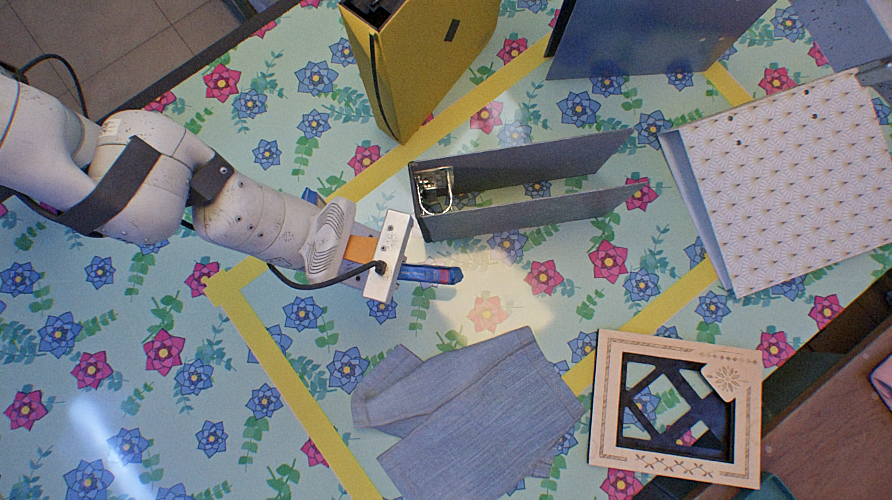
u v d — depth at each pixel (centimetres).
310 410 81.1
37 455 79.7
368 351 82.8
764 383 102.3
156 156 39.7
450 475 79.1
